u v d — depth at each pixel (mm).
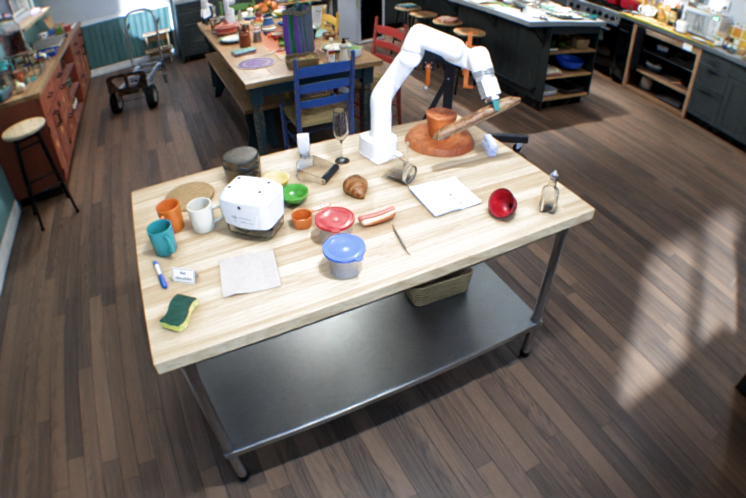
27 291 2450
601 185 3401
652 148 3968
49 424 1778
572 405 1946
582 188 3357
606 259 2724
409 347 1911
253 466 1731
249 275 1334
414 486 1682
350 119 3265
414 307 2086
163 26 5928
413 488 1675
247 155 1692
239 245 1446
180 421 1870
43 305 2366
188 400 1958
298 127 3119
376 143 1813
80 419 1821
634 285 2542
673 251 2786
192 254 1410
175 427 1845
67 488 1556
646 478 1632
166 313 1180
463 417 1924
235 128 4118
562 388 2021
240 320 1205
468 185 1722
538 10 4247
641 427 1826
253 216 1389
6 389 1896
